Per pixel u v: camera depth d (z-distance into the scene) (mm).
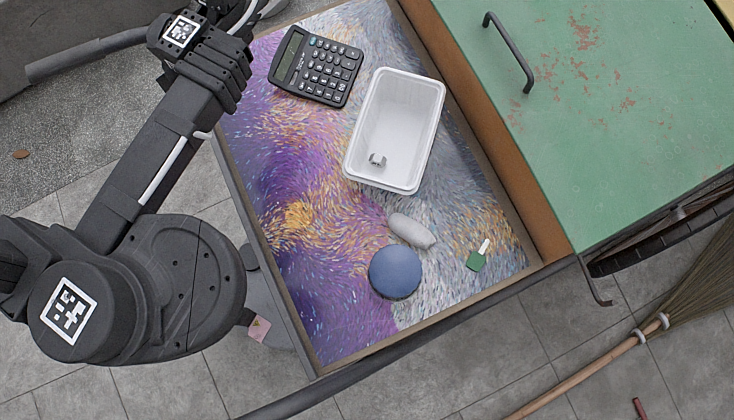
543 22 752
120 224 454
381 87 826
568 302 1445
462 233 810
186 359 1402
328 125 855
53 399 1364
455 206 821
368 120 801
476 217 817
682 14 762
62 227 435
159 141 474
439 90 794
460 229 812
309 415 1368
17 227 413
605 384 1384
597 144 702
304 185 830
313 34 880
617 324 1427
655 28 753
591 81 727
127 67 1636
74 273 379
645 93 723
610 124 710
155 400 1372
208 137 507
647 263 1471
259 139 849
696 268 1431
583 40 745
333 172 835
